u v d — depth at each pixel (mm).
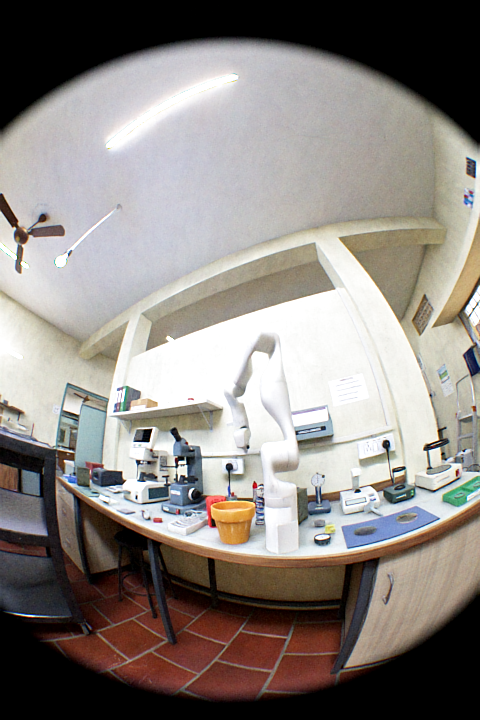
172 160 861
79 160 548
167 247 1693
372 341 921
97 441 1518
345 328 1049
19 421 1593
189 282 1932
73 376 2753
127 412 1309
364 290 1028
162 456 1077
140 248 1643
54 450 482
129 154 702
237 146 793
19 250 831
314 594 469
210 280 1837
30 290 1632
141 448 989
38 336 2134
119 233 1418
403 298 2227
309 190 1132
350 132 465
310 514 600
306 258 1582
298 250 1507
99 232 1334
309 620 317
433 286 1478
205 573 754
